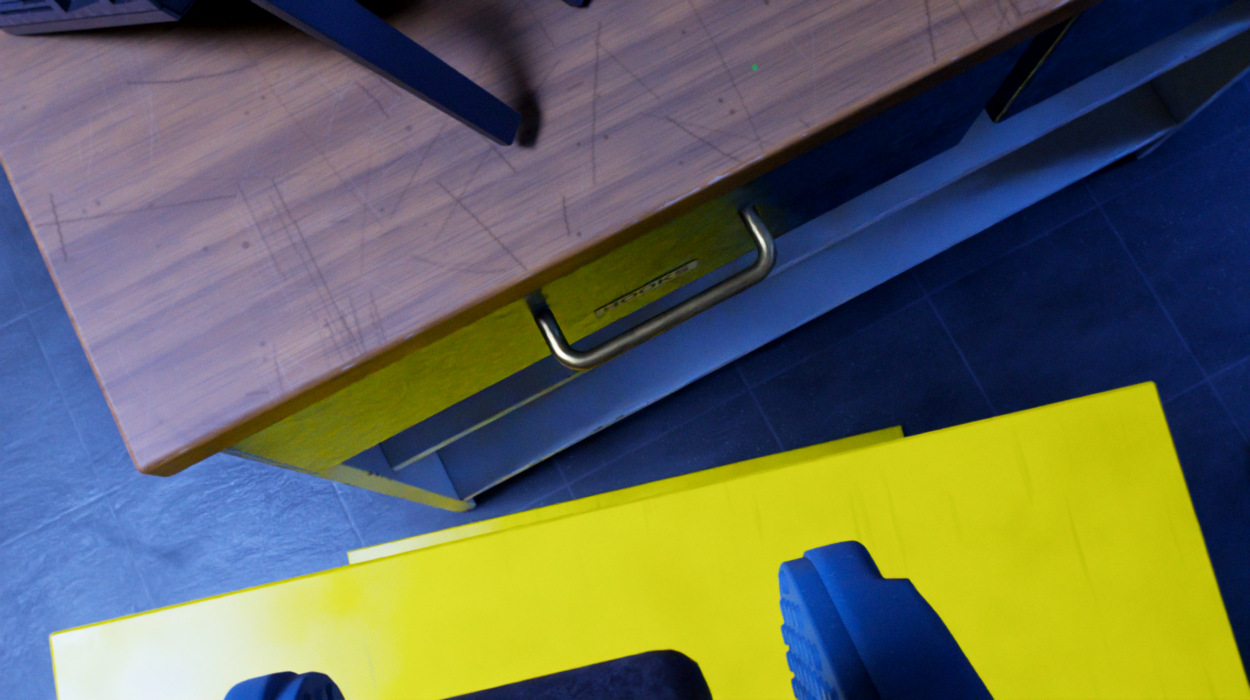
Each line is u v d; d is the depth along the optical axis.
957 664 0.114
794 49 0.486
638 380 1.181
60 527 1.266
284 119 0.483
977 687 0.111
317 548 1.259
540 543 0.512
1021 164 1.219
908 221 1.209
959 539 0.510
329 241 0.473
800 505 0.514
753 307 1.193
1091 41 0.594
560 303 0.551
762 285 1.198
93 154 0.481
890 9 0.489
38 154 0.481
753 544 0.511
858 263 1.201
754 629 0.504
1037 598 0.505
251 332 0.466
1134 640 0.501
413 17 0.490
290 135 0.481
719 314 1.192
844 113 0.481
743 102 0.482
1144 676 0.498
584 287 0.545
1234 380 1.282
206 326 0.467
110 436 1.285
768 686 0.499
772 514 0.513
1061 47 0.574
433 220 0.474
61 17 0.444
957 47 0.485
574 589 0.508
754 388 1.287
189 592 1.252
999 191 1.214
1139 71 0.929
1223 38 0.936
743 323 1.190
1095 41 0.599
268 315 0.467
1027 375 1.286
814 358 1.292
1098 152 1.220
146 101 0.485
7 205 1.336
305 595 0.509
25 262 1.323
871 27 0.487
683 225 0.530
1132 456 0.516
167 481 1.275
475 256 0.471
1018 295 1.303
